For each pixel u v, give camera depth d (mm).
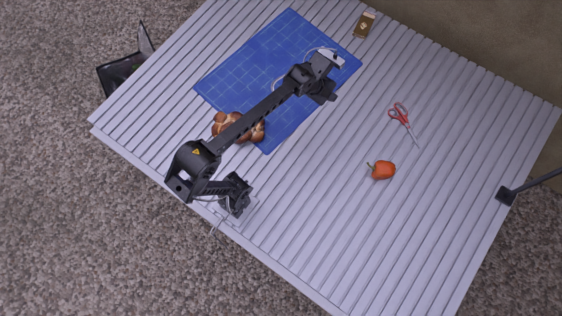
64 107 2576
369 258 1368
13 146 2476
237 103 1586
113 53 2730
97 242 2260
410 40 1712
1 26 2807
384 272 1351
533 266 2218
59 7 2872
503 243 2263
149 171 1485
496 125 1555
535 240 2270
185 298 2151
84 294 2159
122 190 2373
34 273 2199
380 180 1471
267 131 1541
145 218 2311
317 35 1708
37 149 2469
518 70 1844
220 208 1414
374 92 1609
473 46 1888
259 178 1473
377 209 1431
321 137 1535
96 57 2718
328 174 1479
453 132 1543
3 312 2127
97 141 2489
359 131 1544
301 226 1408
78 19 2834
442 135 1539
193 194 912
